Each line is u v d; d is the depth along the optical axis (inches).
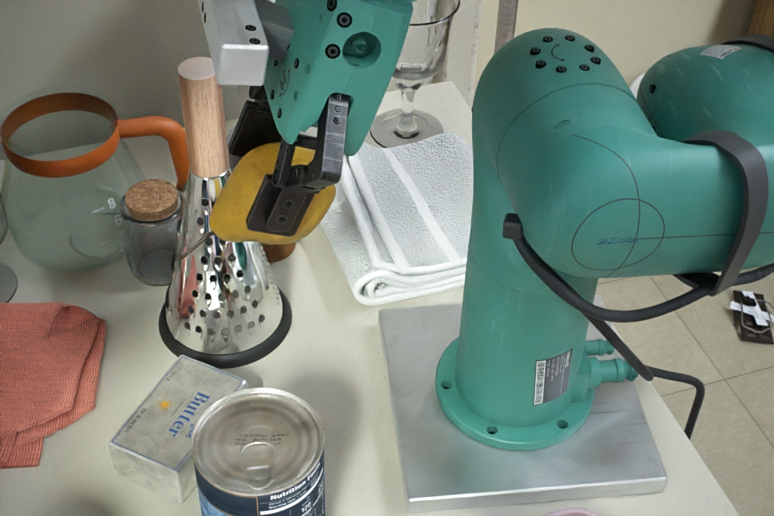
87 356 36.49
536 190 24.93
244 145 28.39
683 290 91.01
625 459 33.52
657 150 24.43
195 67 31.41
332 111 24.09
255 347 36.84
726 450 79.34
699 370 84.76
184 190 34.46
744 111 26.15
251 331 36.46
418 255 38.84
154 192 37.90
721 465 78.38
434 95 48.23
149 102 46.20
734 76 27.08
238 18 23.59
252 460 28.77
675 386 83.55
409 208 40.85
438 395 34.82
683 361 85.39
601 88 26.03
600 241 24.87
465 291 32.21
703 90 27.15
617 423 34.51
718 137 24.94
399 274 38.45
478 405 33.90
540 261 26.16
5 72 43.20
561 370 32.48
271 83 25.59
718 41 95.68
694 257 25.95
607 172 24.19
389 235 39.25
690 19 92.98
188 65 31.48
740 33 95.89
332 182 24.16
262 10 24.34
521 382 32.43
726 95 26.69
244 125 27.97
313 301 39.04
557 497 33.05
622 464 33.39
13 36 42.33
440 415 34.58
